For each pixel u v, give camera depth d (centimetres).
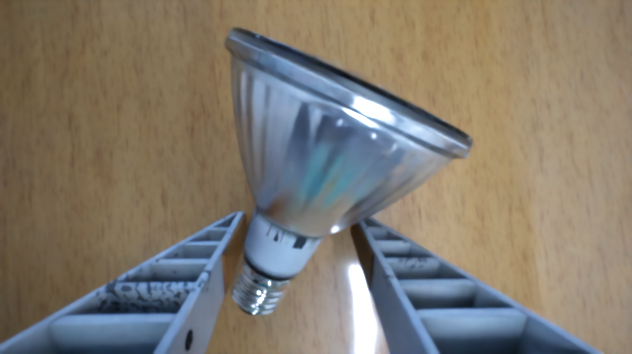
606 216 16.3
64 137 15.5
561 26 16.9
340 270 15.6
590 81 16.7
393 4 16.6
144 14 16.0
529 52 16.7
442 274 9.6
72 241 15.2
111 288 7.9
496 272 15.9
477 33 16.6
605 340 15.9
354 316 15.5
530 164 16.3
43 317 14.9
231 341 15.2
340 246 15.7
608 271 16.1
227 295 15.3
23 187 15.3
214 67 16.0
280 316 15.4
